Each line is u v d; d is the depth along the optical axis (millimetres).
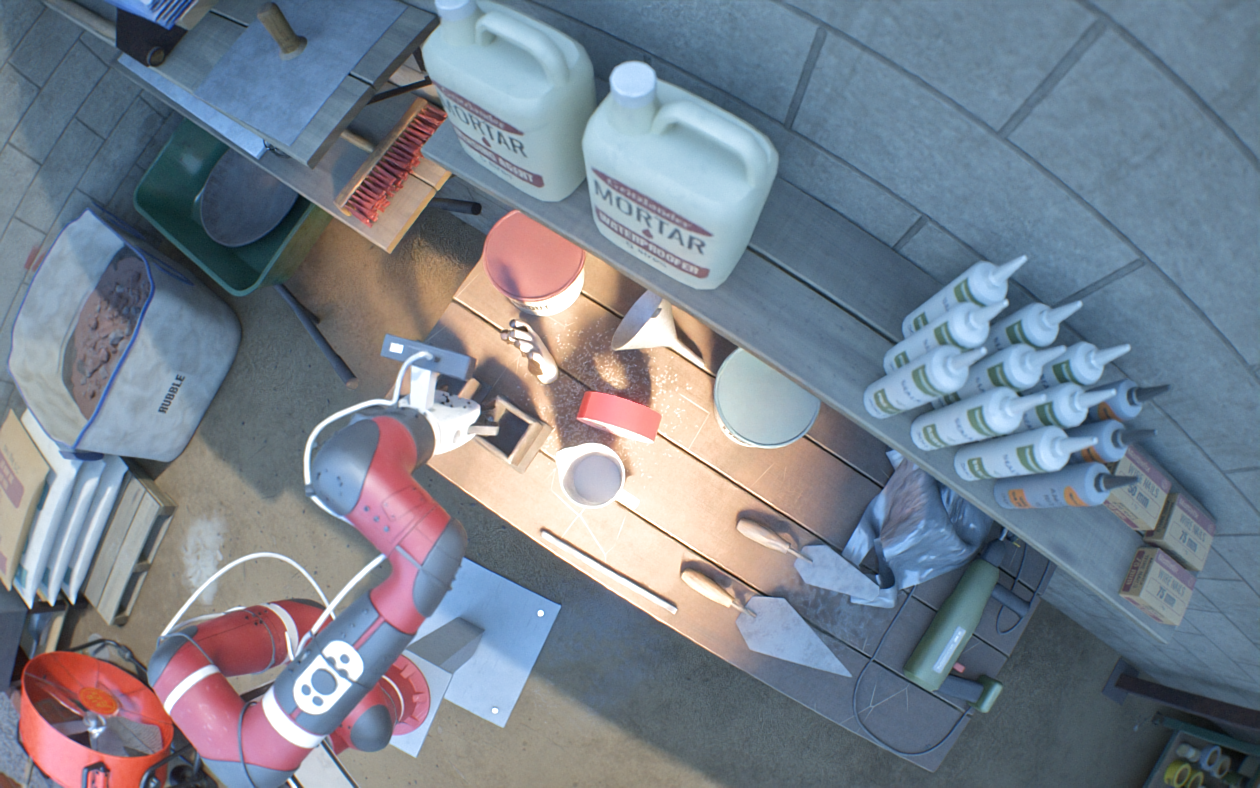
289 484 2174
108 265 2014
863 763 2038
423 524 683
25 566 1591
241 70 965
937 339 688
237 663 795
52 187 1585
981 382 706
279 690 647
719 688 2085
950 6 461
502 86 659
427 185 1352
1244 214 396
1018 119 527
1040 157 550
